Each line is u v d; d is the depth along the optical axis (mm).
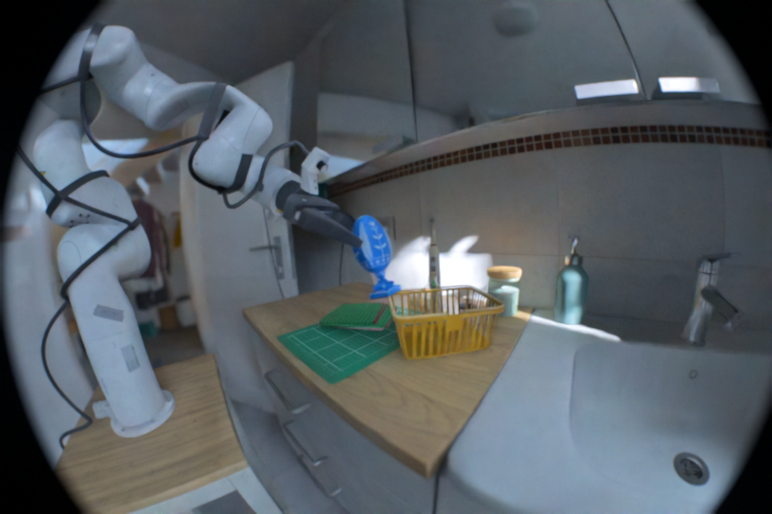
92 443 98
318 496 663
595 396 288
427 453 164
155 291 1857
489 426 186
